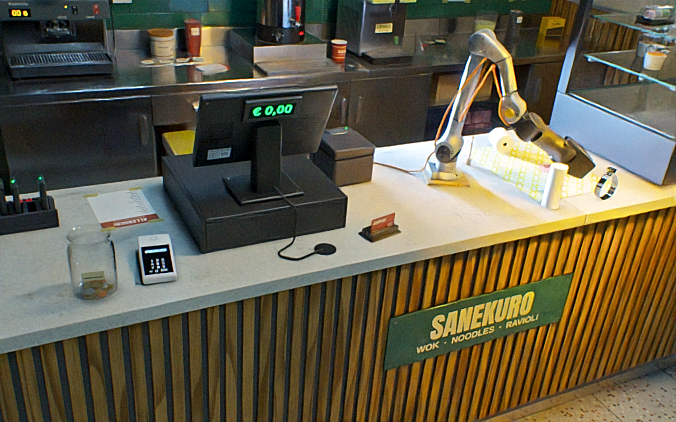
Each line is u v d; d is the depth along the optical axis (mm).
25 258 1640
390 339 1975
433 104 3806
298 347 1833
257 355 1789
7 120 2784
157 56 3329
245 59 3453
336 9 3873
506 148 2438
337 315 1855
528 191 2174
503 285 2109
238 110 1649
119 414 1662
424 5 4124
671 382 2843
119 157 3062
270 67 3276
